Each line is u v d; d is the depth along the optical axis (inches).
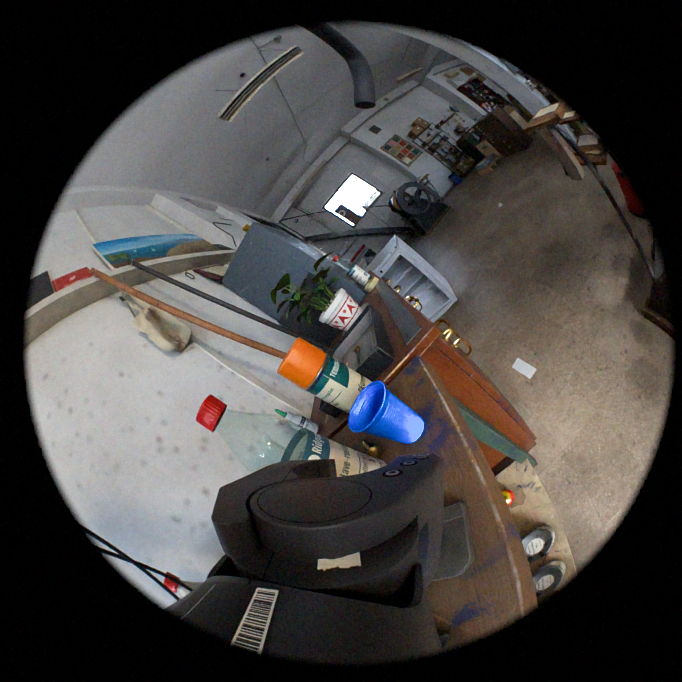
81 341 8.37
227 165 79.73
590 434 14.63
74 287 6.99
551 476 17.84
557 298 33.36
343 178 189.42
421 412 10.91
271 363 32.43
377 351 16.73
